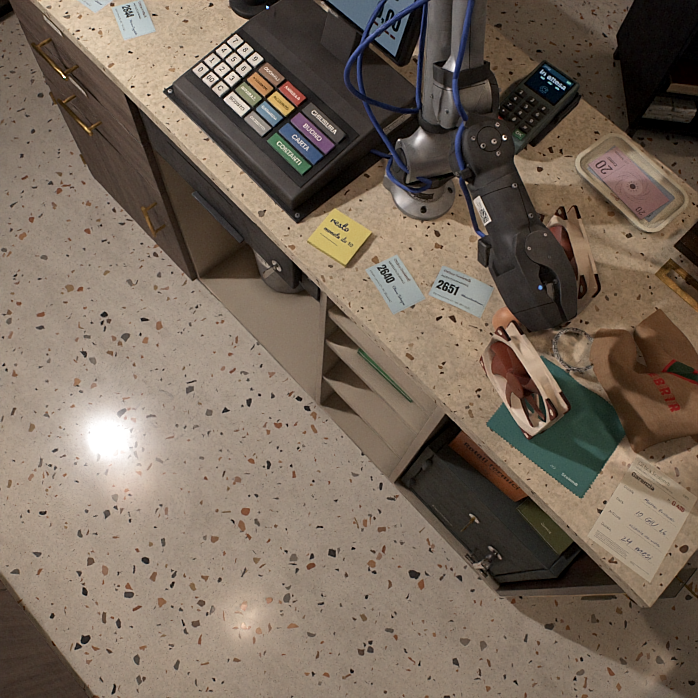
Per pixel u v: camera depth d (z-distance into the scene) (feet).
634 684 5.578
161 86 3.812
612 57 8.115
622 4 8.479
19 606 5.223
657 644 5.707
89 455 6.020
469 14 2.467
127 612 5.570
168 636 5.523
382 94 3.611
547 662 5.615
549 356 3.349
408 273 3.464
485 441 3.171
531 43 8.109
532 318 2.792
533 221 2.740
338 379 5.172
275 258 3.794
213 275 6.339
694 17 5.981
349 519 5.946
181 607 5.610
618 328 3.427
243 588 5.692
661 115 7.318
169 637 5.521
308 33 3.735
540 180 3.731
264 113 3.574
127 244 6.806
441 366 3.296
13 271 6.625
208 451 6.093
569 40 8.169
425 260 3.507
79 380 6.265
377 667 5.531
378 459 5.791
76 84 4.707
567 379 3.299
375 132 3.572
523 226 2.725
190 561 5.745
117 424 6.136
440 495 5.073
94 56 3.873
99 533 5.785
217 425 6.184
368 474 6.100
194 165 3.805
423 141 3.198
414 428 4.255
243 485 6.000
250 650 5.522
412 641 5.618
